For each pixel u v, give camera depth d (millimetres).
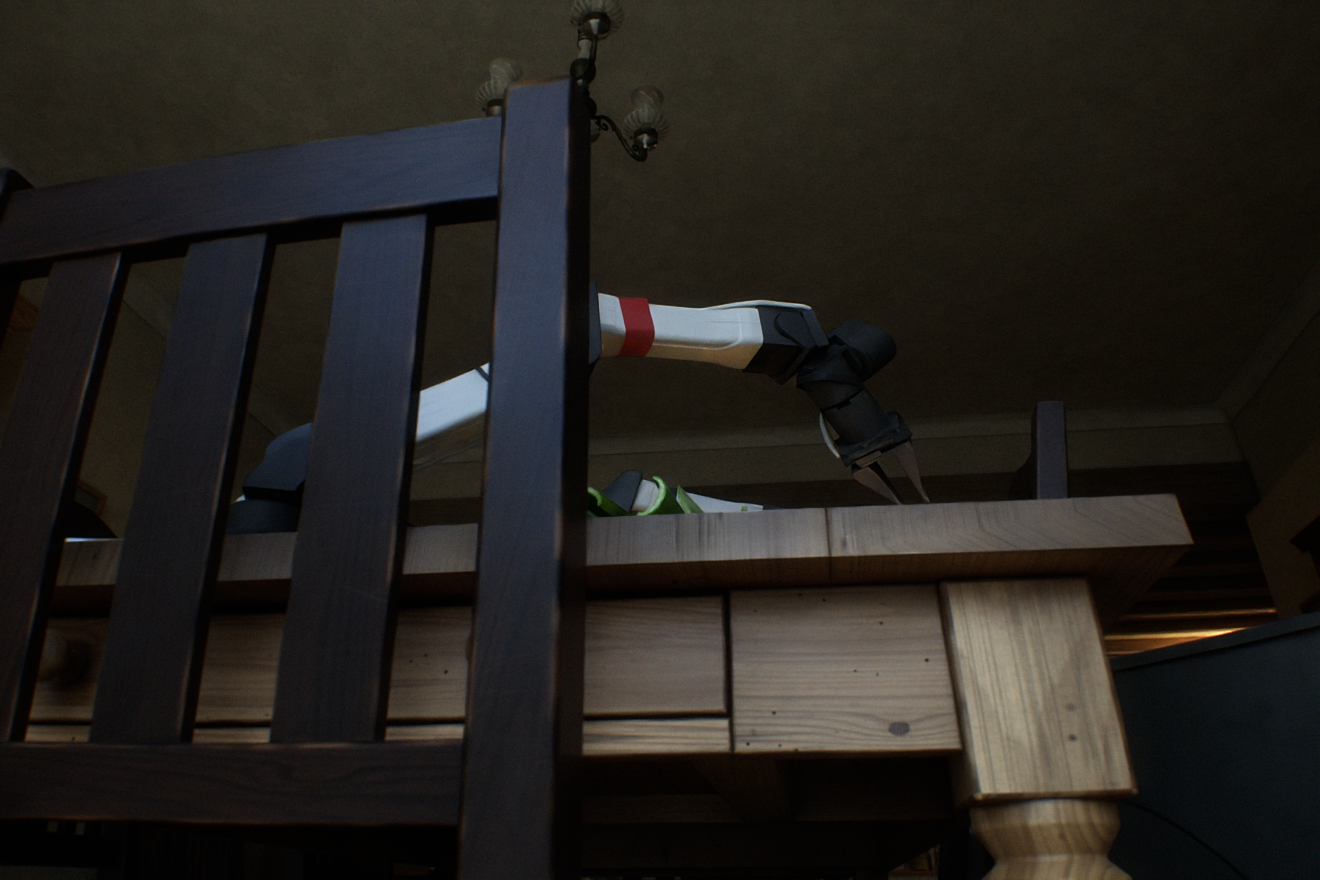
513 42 2699
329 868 1762
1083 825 490
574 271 492
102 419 3543
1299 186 3213
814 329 1004
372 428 481
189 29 2627
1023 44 2699
